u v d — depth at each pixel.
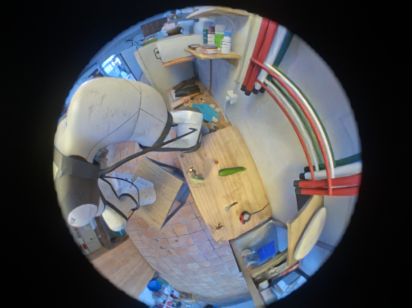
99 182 0.173
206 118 0.673
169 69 0.641
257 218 0.541
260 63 0.123
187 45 0.259
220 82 0.556
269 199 0.588
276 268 0.139
